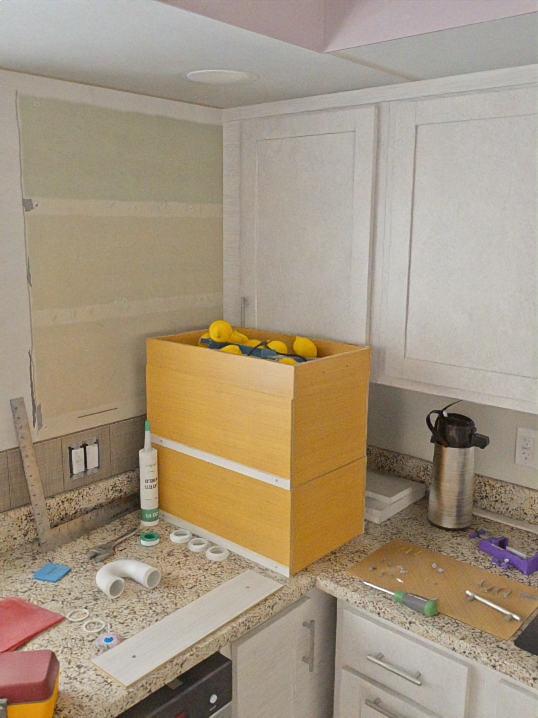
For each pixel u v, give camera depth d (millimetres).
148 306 1980
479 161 1553
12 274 1649
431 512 1891
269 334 1959
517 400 1589
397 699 1522
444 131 1599
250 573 1615
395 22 1255
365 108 1724
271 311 2052
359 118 1740
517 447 1917
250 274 2078
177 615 1440
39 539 1708
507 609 1479
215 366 1677
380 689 1552
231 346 1681
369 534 1837
